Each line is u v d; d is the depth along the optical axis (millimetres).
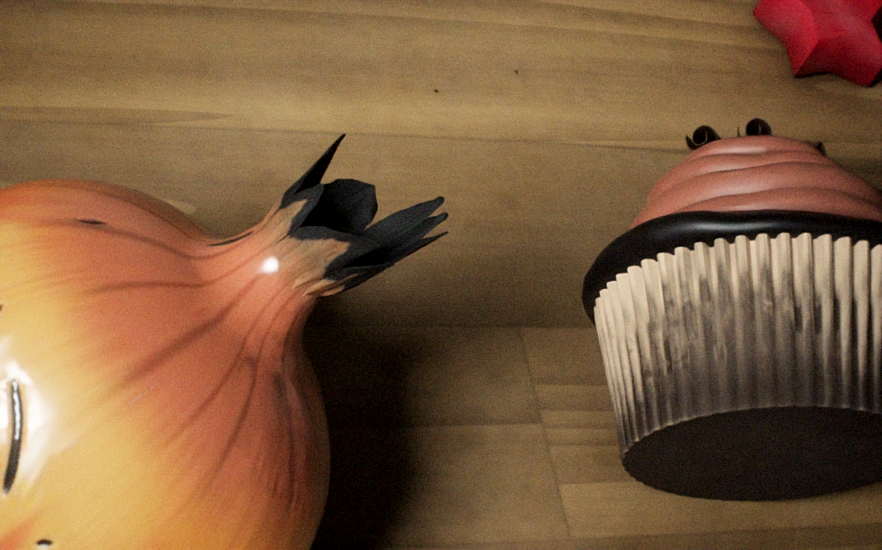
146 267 252
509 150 380
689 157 337
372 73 381
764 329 301
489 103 386
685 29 419
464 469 331
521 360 349
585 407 348
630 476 342
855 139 415
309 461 264
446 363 344
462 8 400
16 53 355
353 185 273
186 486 243
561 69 399
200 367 248
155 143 353
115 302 246
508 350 350
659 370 308
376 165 367
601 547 330
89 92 355
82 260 248
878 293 306
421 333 346
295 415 262
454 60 390
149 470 241
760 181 317
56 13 364
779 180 317
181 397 244
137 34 367
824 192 315
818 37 412
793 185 317
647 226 313
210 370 249
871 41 417
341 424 329
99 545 241
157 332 246
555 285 363
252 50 374
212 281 259
